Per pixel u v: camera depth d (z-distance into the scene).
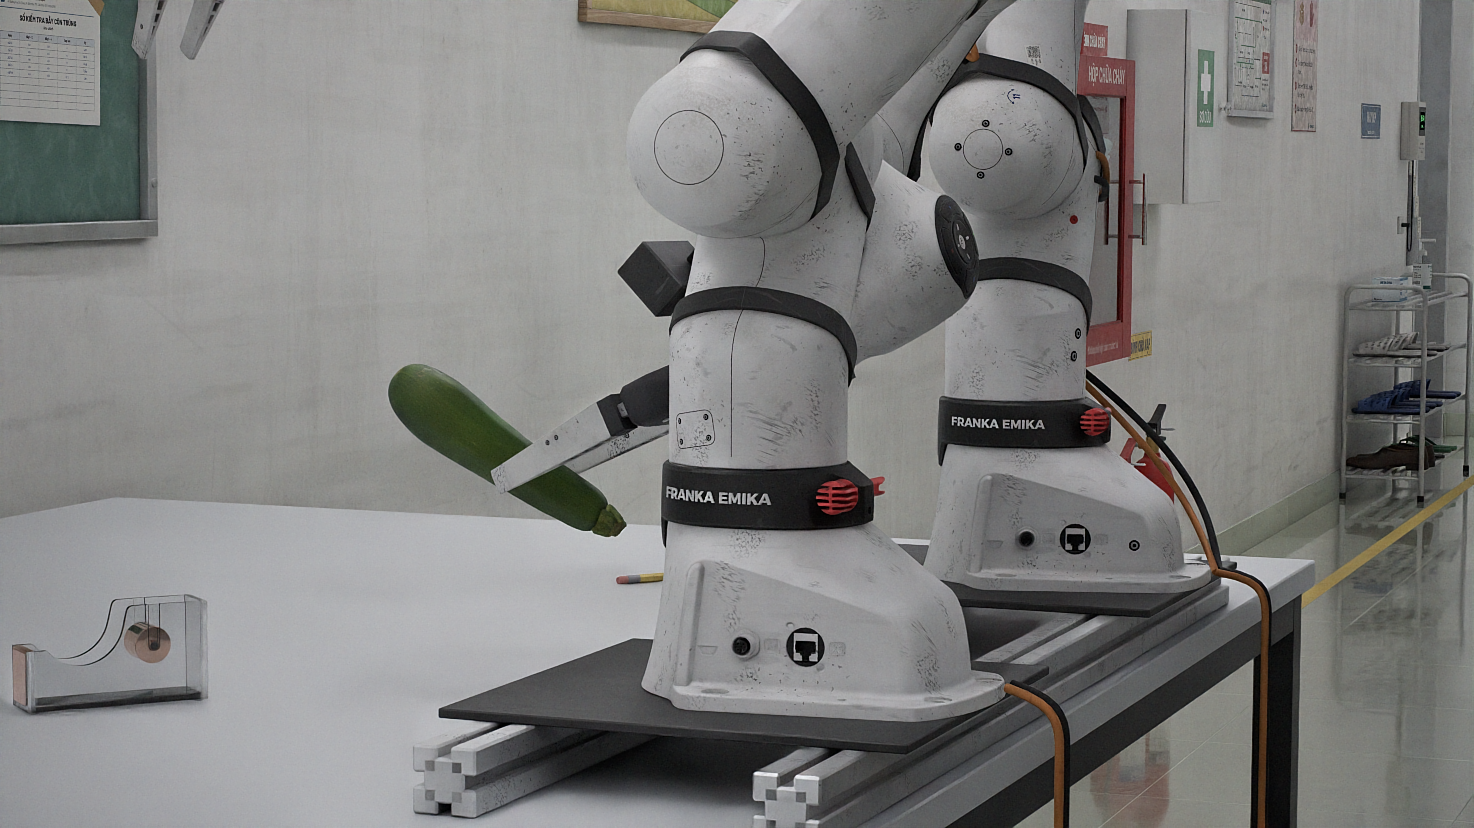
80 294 3.560
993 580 2.386
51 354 3.509
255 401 3.943
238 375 3.901
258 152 3.928
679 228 5.263
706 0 5.330
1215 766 6.349
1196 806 5.961
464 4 4.464
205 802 1.823
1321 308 10.898
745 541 1.888
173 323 3.752
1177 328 8.804
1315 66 10.609
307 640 2.422
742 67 1.820
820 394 1.899
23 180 3.438
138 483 3.690
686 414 1.907
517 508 4.693
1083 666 2.219
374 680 2.242
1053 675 2.161
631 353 5.086
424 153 4.362
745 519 1.885
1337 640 7.995
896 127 2.206
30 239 3.433
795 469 1.897
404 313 4.321
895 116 2.207
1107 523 2.397
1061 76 2.372
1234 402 9.571
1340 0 11.037
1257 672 2.913
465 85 4.476
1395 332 12.321
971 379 2.423
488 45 4.543
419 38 4.335
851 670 1.866
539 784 1.859
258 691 2.194
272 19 3.950
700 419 1.899
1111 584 2.378
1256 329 9.848
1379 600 8.716
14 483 3.450
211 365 3.838
